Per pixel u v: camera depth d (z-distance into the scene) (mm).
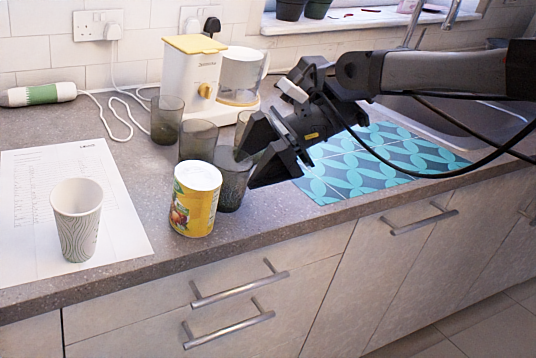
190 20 1034
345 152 802
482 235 993
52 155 758
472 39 1589
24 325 513
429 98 1205
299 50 1269
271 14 1364
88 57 1010
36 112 933
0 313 458
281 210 629
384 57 444
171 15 1040
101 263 517
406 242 840
